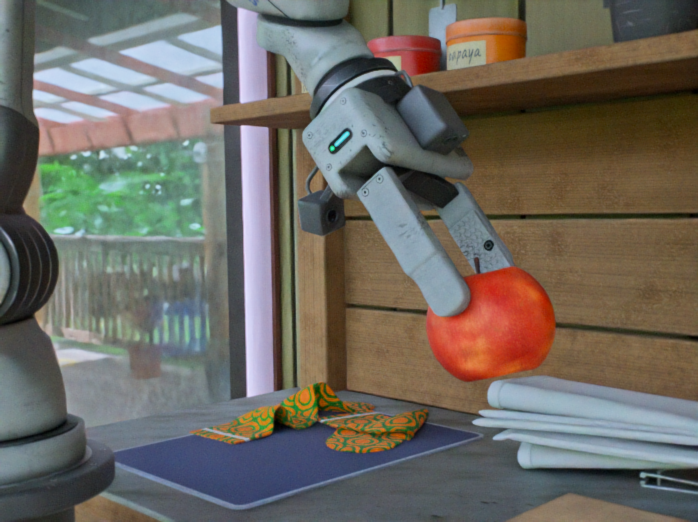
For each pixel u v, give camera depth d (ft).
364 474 2.712
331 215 2.036
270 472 2.717
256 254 4.425
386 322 3.781
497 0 3.381
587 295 3.091
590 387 2.857
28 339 2.142
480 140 3.376
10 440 2.041
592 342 3.089
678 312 2.863
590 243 3.071
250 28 4.354
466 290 1.622
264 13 1.946
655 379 2.933
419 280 1.659
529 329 1.643
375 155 1.689
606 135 3.005
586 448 2.483
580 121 3.071
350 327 3.940
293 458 2.866
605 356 3.056
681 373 2.869
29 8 2.086
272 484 2.598
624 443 2.489
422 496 2.498
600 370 3.073
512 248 3.301
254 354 4.483
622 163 2.970
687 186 2.818
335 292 3.916
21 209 2.182
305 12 1.921
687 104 2.803
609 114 2.993
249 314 4.494
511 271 1.689
